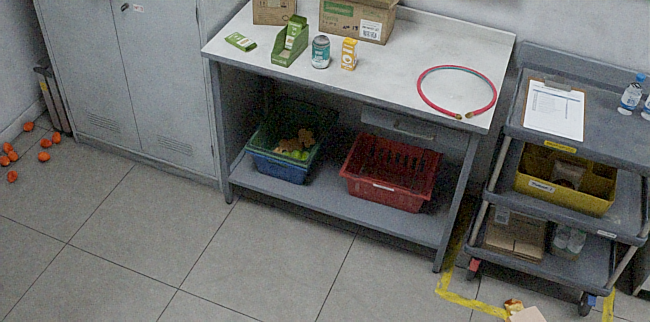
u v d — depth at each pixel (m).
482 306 2.574
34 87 3.257
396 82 2.190
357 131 3.058
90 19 2.521
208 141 2.761
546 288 2.651
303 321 2.495
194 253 2.718
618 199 2.340
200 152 2.837
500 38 2.386
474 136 2.108
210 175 2.929
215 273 2.647
